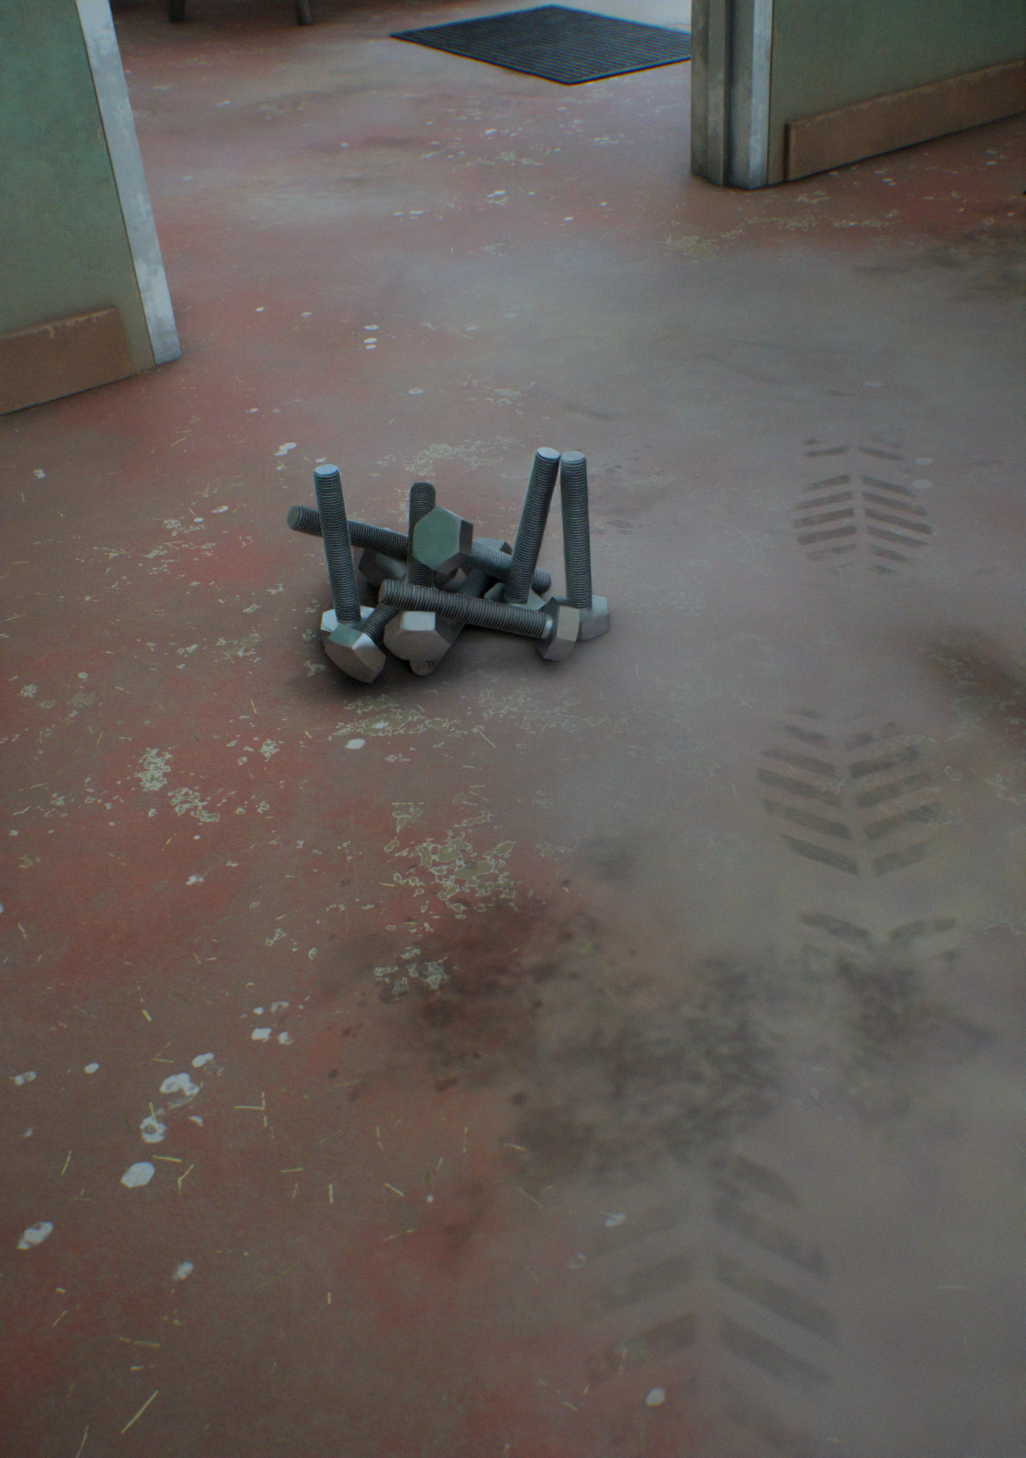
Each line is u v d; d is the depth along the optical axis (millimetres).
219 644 1035
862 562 1079
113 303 1419
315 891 816
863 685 950
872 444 1239
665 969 753
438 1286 611
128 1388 582
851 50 1851
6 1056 729
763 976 745
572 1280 610
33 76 1285
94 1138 684
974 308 1480
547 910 793
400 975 760
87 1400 579
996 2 1970
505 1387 573
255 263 1725
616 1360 580
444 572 965
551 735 924
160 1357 592
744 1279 606
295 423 1341
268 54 2722
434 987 751
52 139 1318
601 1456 549
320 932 789
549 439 1282
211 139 2221
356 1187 654
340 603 1007
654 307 1533
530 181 1941
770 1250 616
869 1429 552
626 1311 597
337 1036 728
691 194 1853
